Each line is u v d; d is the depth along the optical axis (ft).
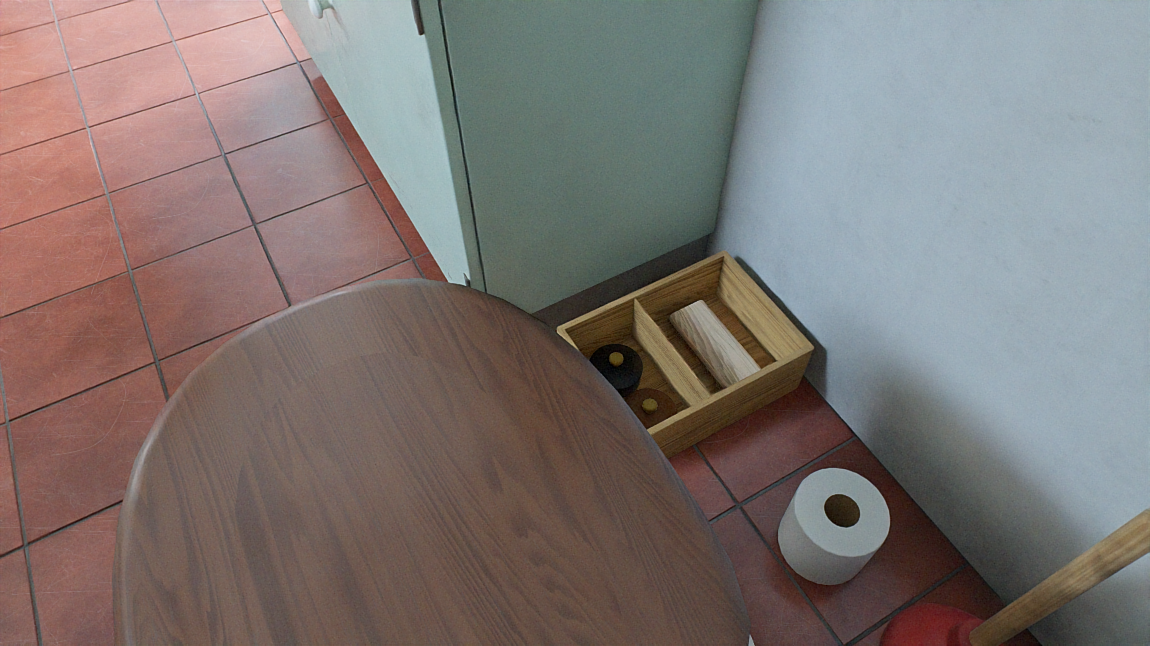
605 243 3.460
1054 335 2.316
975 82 2.202
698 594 1.620
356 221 4.266
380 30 2.756
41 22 5.413
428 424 1.853
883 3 2.374
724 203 3.667
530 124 2.726
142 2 5.560
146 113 4.822
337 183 4.444
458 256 3.179
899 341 2.954
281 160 4.562
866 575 3.099
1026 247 2.277
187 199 4.371
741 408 3.426
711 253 3.978
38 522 3.234
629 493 1.754
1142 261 1.984
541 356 1.979
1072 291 2.201
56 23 5.418
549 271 3.395
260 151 4.610
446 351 1.981
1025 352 2.439
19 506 3.286
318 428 1.847
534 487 1.756
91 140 4.682
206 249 4.144
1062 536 2.620
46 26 5.384
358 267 4.067
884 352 3.061
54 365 3.702
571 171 3.008
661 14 2.674
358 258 4.104
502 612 1.592
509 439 1.829
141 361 3.715
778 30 2.843
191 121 4.776
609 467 1.792
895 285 2.846
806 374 3.643
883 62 2.468
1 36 5.327
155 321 3.859
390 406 1.883
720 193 3.646
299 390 1.911
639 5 2.597
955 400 2.813
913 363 2.934
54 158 4.576
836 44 2.616
